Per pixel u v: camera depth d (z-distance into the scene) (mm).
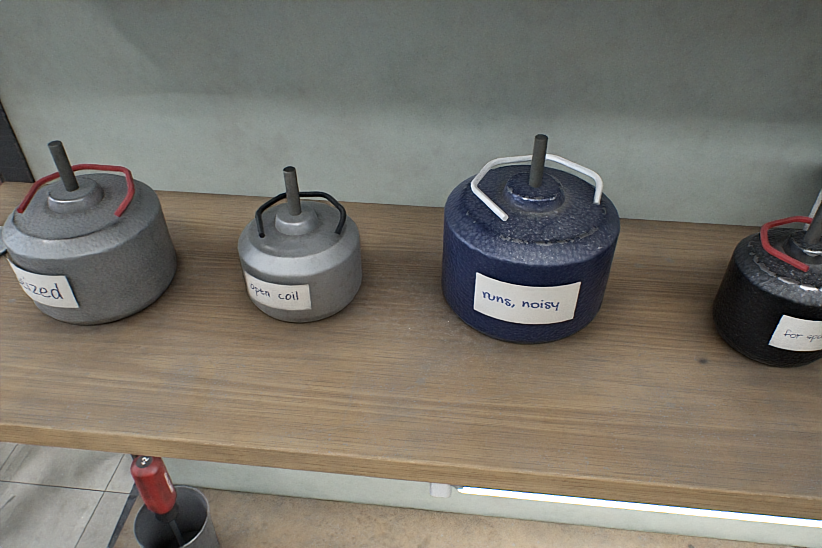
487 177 424
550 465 353
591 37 445
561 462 354
